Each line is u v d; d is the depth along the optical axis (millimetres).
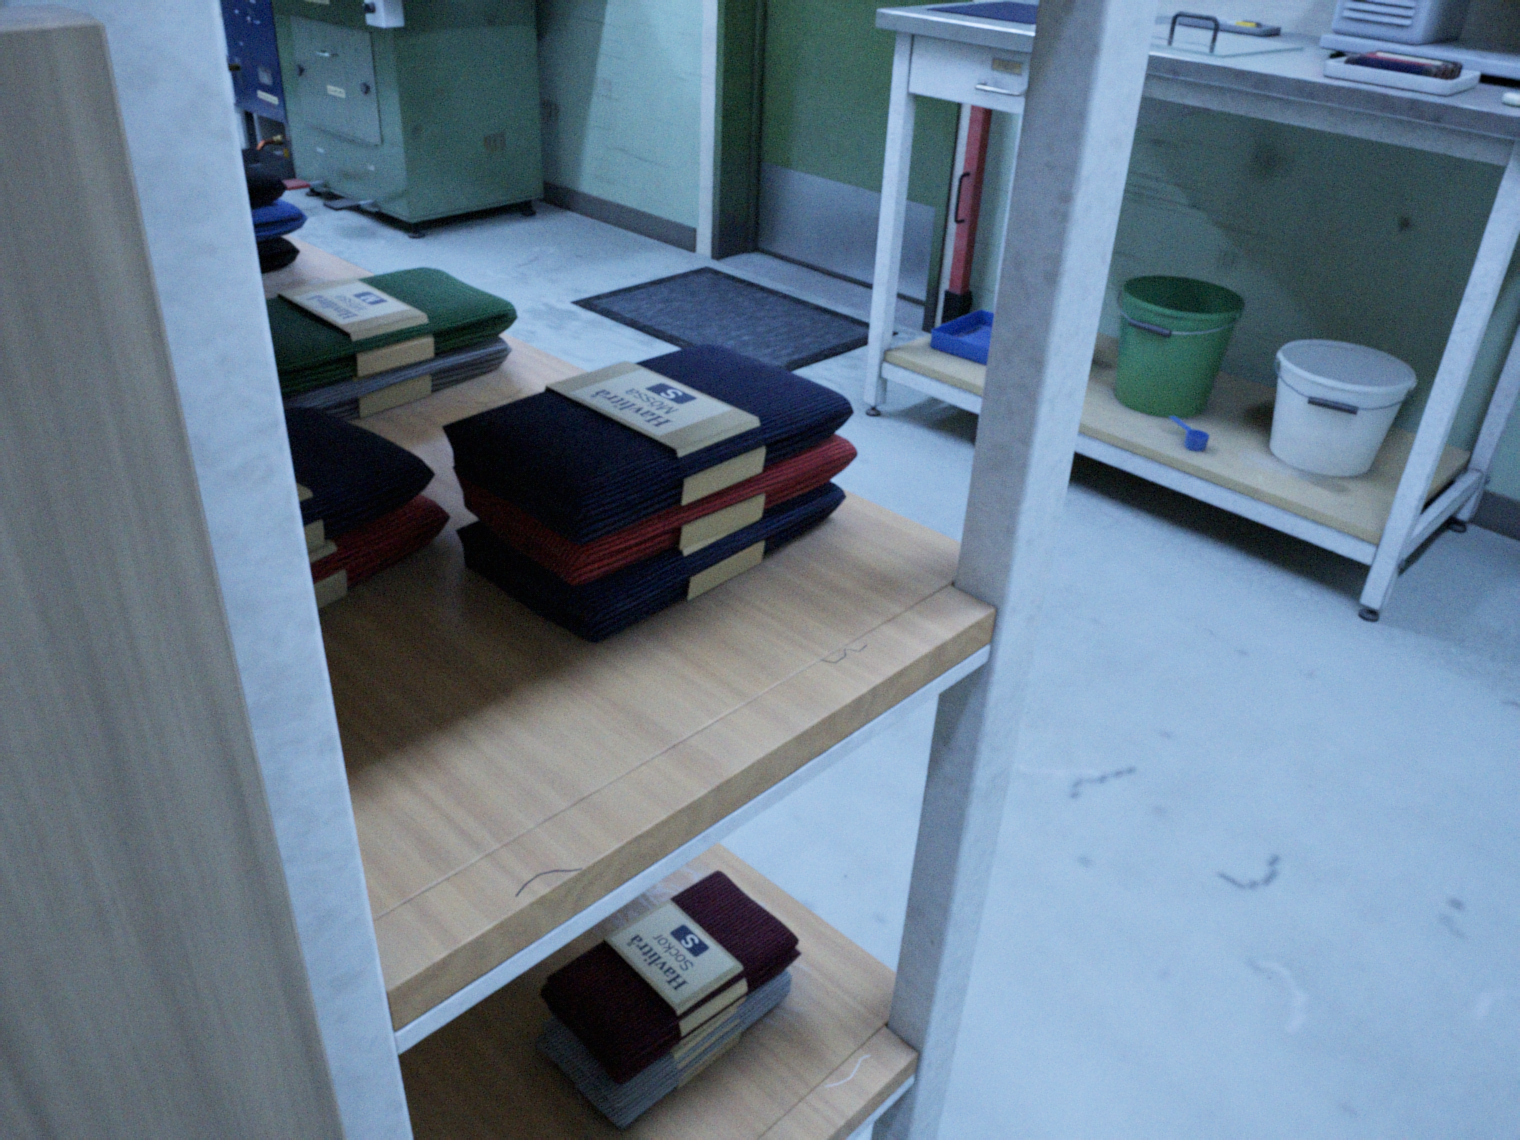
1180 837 1711
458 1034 818
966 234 3168
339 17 3837
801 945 898
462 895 448
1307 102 1989
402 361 805
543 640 592
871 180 3590
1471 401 2506
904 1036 830
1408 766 1867
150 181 251
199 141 255
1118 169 541
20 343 216
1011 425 590
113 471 238
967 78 2413
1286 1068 1384
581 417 612
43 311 217
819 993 861
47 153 207
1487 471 2458
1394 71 1889
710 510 610
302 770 342
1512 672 2101
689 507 604
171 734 270
